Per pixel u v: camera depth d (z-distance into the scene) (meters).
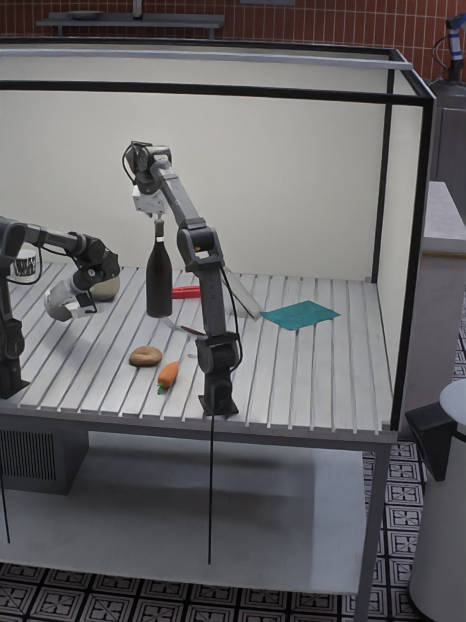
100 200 2.976
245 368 2.358
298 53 2.728
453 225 3.311
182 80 2.796
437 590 2.462
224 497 2.724
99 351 2.428
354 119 2.790
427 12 5.549
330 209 2.911
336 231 2.937
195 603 2.591
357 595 2.301
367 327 2.651
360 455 2.970
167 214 2.973
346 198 2.891
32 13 5.829
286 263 2.997
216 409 2.121
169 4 5.715
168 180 2.173
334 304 2.792
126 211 2.982
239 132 2.843
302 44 2.697
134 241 3.020
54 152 2.927
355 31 5.651
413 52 5.659
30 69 2.827
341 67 2.732
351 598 2.624
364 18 5.612
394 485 3.207
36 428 2.616
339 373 2.345
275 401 2.193
